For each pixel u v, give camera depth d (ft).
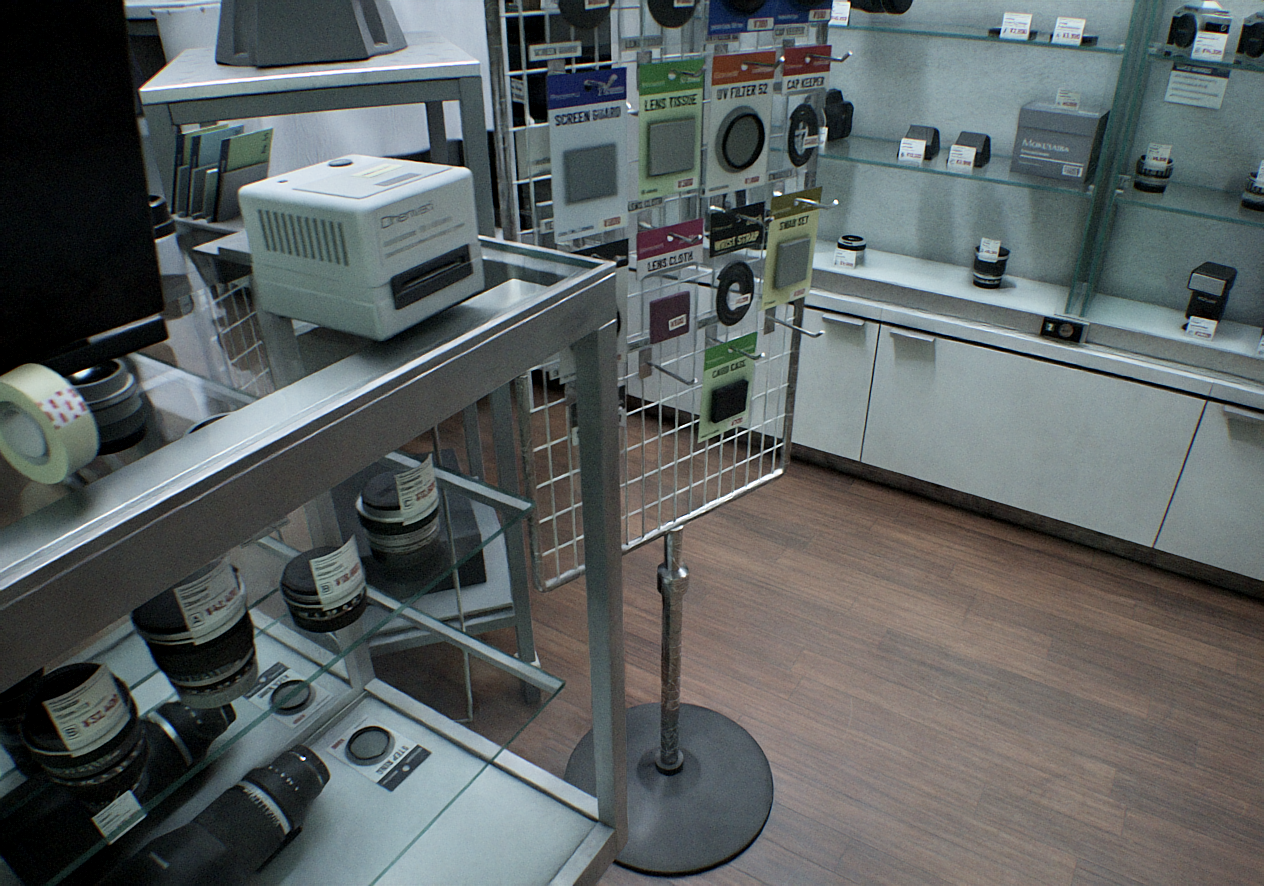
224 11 3.285
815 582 5.843
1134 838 4.121
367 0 3.377
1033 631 5.409
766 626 5.481
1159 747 4.597
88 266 1.549
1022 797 4.356
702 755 4.512
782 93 2.833
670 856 4.050
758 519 6.463
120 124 1.448
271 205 1.709
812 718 4.838
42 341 1.556
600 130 2.386
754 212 2.956
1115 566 5.951
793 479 6.922
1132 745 4.617
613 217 2.544
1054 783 4.423
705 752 4.533
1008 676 5.084
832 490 6.786
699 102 2.589
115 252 1.577
